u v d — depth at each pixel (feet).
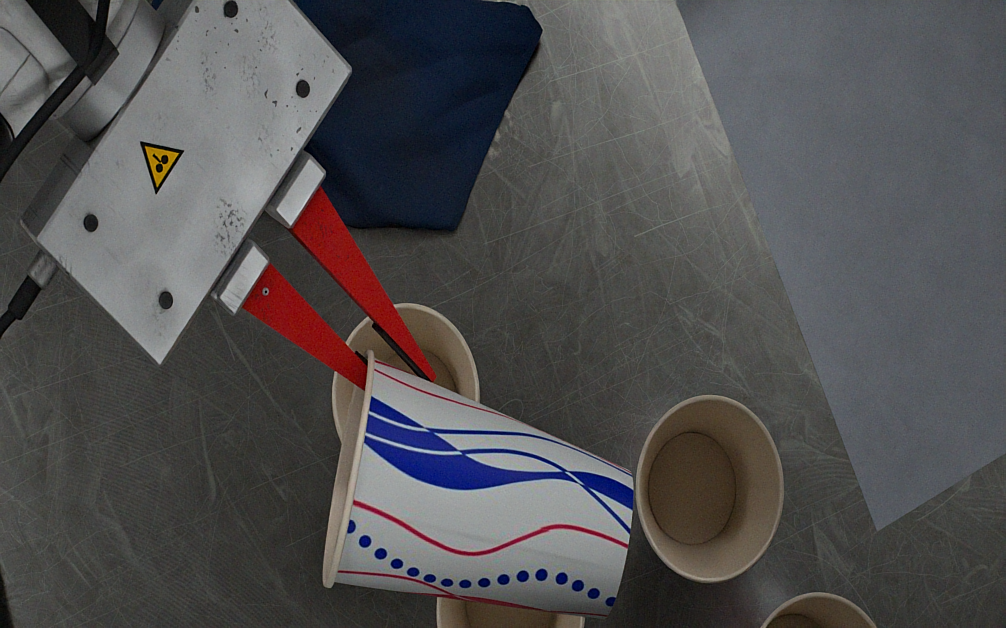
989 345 4.849
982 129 4.870
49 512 4.842
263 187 3.226
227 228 3.216
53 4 3.019
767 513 4.486
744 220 4.864
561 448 3.406
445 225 4.837
